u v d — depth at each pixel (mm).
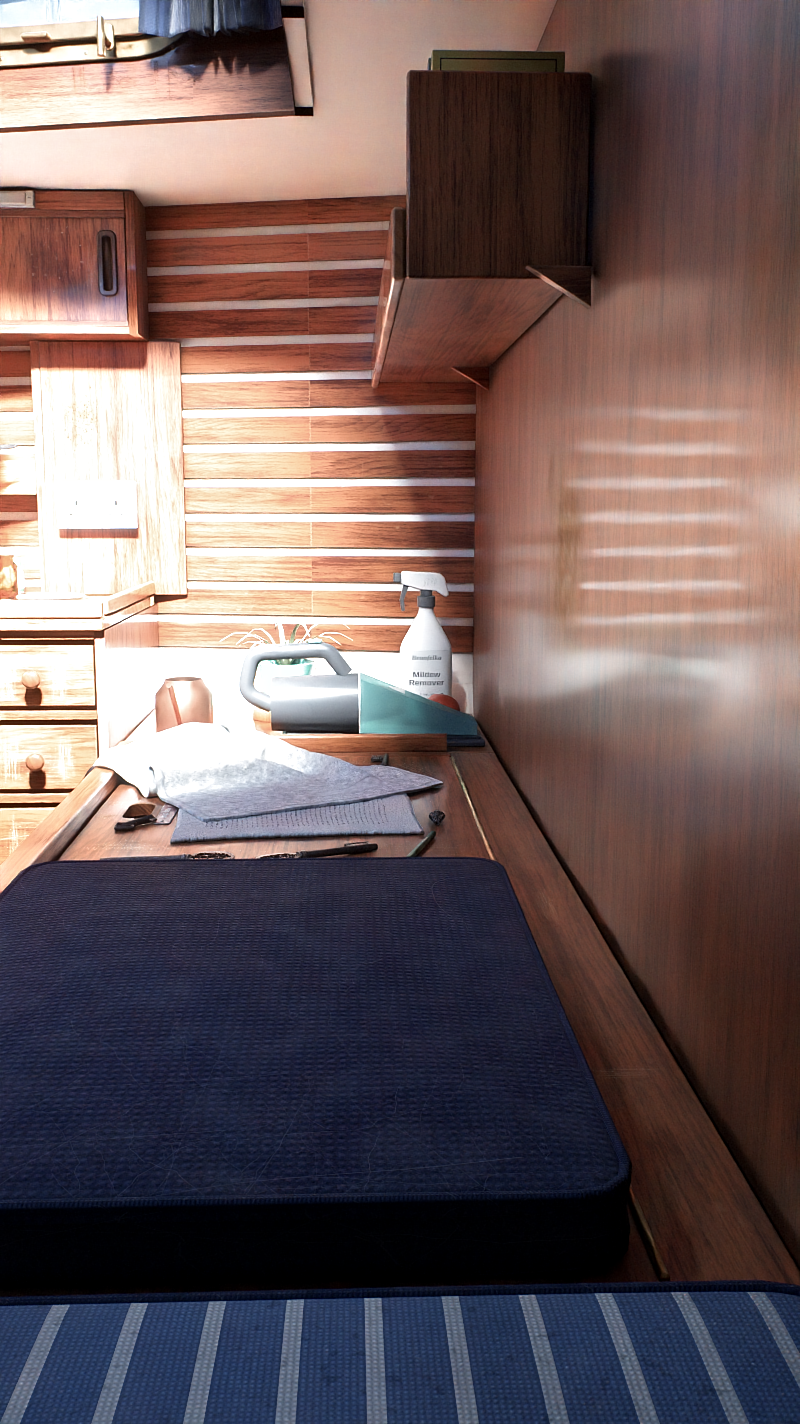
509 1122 665
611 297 1072
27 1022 787
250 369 2279
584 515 1201
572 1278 612
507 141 1136
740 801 725
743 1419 466
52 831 1368
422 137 1132
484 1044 760
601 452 1118
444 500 2254
